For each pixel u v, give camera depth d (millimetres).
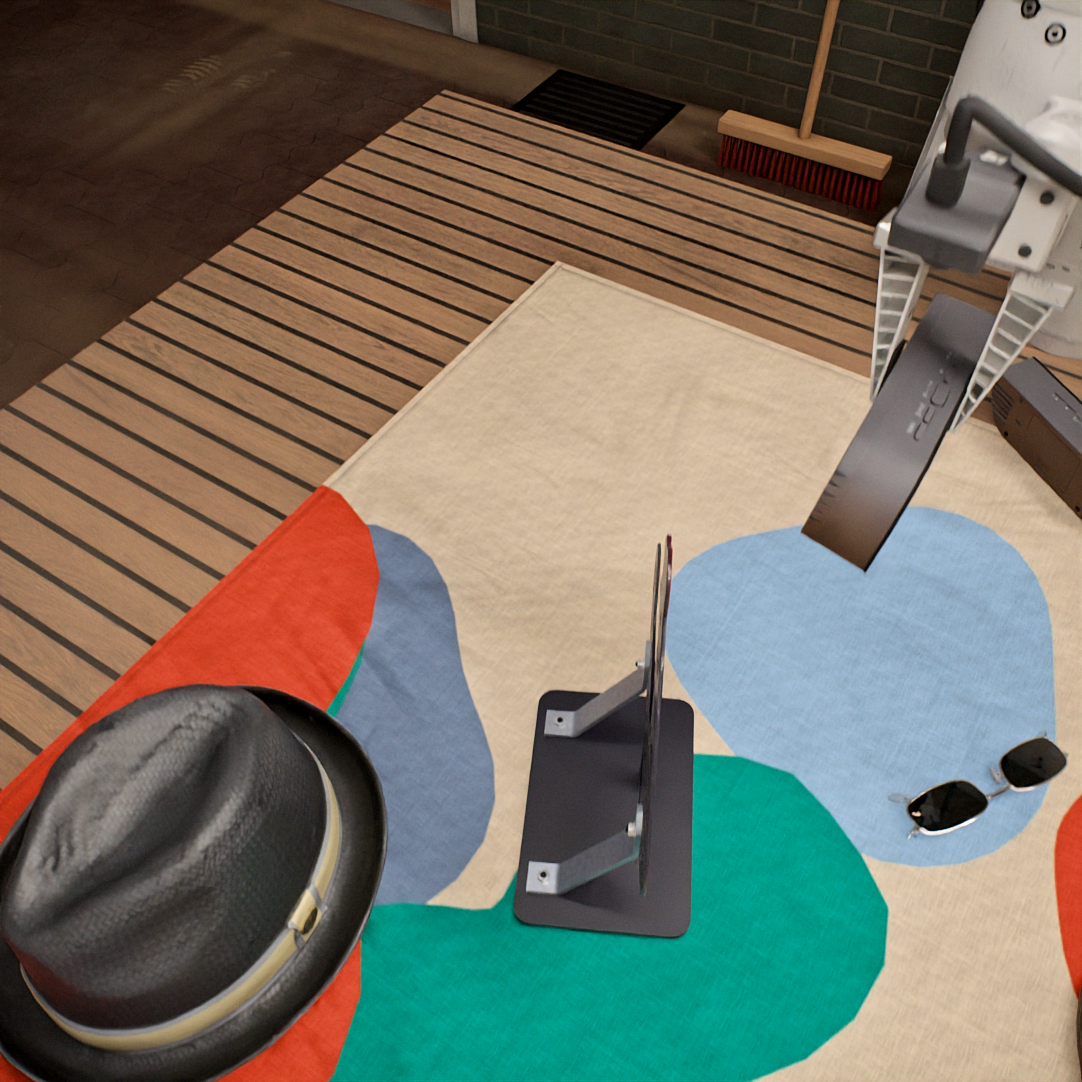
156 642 812
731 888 681
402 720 764
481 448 934
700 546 859
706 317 1041
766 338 1021
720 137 2766
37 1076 599
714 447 929
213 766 622
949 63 2445
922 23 2419
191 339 1039
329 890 681
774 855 694
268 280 1096
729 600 825
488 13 3039
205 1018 617
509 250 1119
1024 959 648
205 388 993
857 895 676
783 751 742
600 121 2823
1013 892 675
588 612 820
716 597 827
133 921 564
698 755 741
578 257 1109
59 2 3374
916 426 529
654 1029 628
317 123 2854
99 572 857
